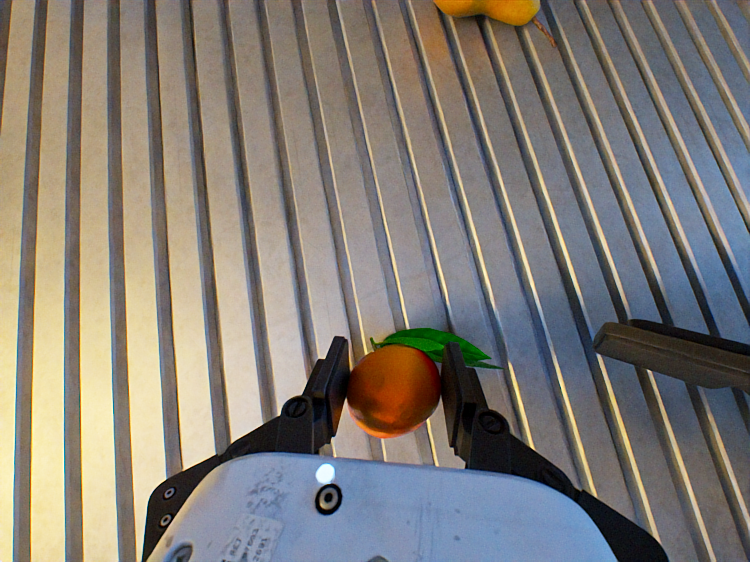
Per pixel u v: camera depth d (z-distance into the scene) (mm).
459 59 222
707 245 191
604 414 181
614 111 210
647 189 198
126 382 176
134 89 206
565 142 206
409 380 122
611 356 118
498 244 189
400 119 212
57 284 178
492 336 189
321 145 213
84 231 185
